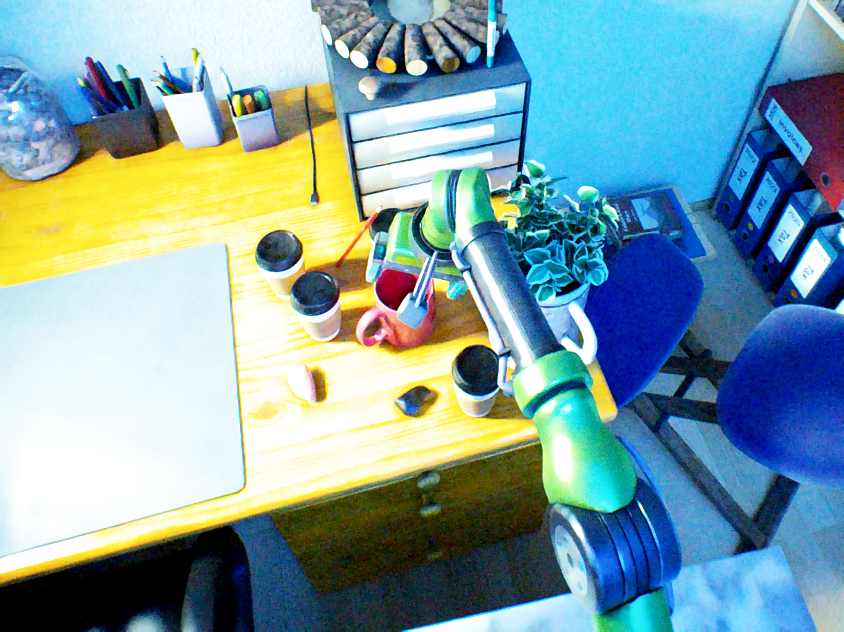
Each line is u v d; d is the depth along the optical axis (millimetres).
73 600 986
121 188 1223
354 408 981
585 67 1602
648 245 1584
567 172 1863
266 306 1081
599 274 836
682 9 1553
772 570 901
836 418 1192
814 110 1678
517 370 586
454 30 1065
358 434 958
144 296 1085
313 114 1344
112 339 1039
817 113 1672
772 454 1188
